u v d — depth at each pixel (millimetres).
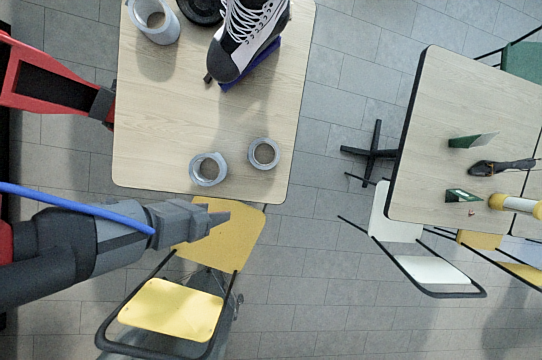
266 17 322
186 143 517
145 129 494
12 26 964
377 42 1332
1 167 1011
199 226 244
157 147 505
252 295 1417
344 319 1606
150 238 214
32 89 403
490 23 1481
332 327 1594
